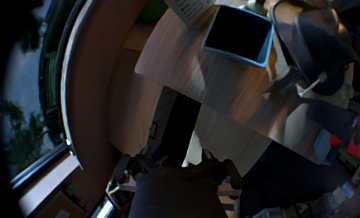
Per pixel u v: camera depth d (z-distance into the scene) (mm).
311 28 113
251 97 237
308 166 1136
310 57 169
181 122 1068
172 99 850
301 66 187
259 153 597
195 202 52
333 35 65
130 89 550
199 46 215
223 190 103
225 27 181
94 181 475
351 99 709
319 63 165
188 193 59
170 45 216
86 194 288
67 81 137
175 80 239
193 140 601
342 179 1354
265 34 142
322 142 204
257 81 227
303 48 169
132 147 666
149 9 334
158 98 554
